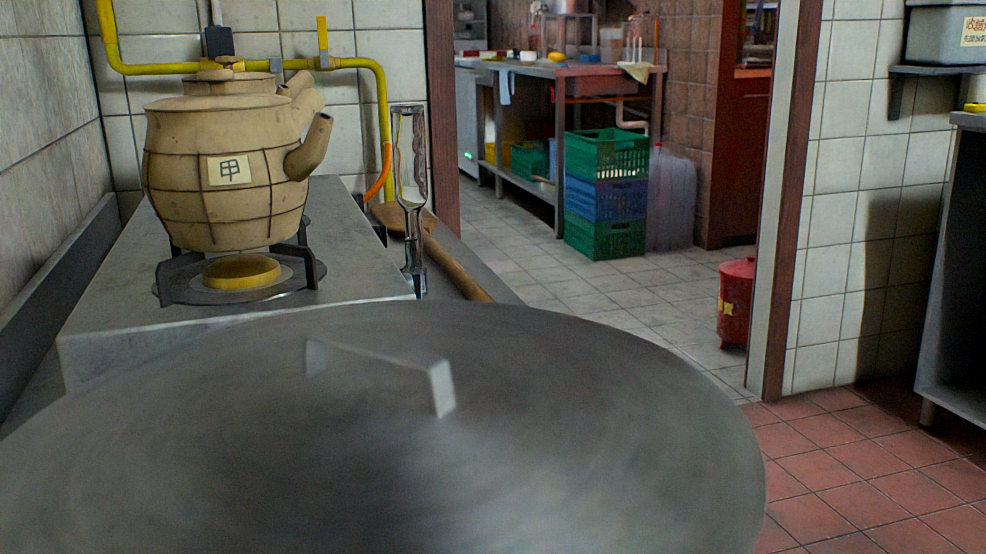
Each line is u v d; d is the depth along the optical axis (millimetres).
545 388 440
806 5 1879
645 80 3801
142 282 868
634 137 3601
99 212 1278
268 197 788
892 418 2112
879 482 1821
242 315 764
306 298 805
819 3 1889
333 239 1030
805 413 2149
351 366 467
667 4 3786
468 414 409
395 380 444
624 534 332
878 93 2037
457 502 338
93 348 727
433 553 312
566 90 3865
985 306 2022
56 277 983
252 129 771
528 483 352
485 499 340
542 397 429
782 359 2190
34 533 342
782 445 1989
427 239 1276
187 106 751
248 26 1521
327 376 454
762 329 2185
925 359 2011
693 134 3693
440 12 1615
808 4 1880
